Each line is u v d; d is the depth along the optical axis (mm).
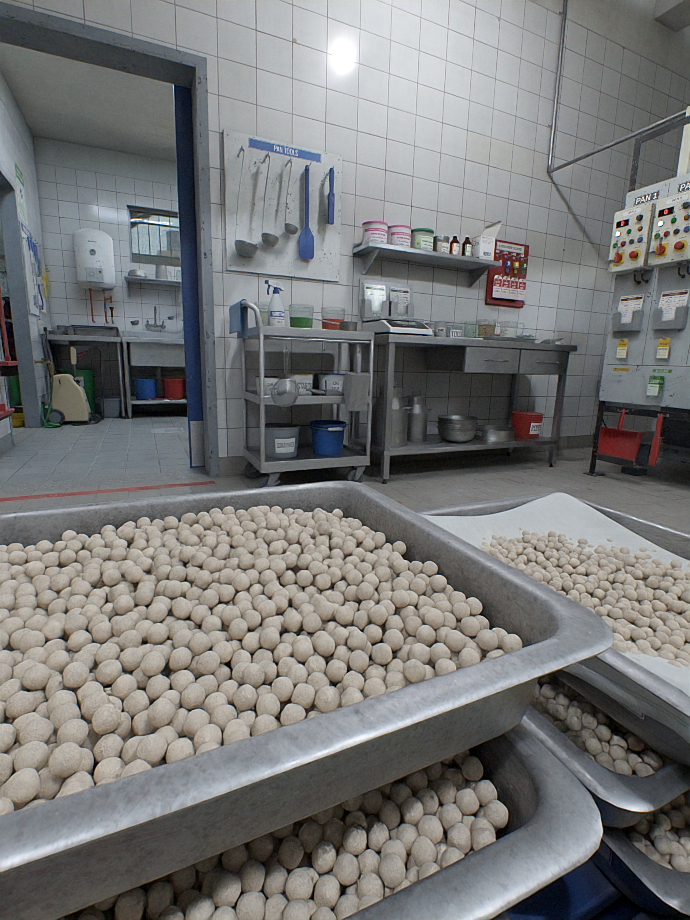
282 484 2558
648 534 813
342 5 2443
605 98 3317
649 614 613
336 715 232
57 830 172
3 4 1883
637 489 2659
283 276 2615
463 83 2829
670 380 2495
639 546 806
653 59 3438
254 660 350
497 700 305
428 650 352
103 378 5467
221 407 2622
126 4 2058
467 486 2624
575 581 694
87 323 5281
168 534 517
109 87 3836
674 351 2466
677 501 2435
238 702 303
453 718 289
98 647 340
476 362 2680
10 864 161
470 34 2781
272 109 2409
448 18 2703
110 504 555
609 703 465
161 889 261
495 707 306
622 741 475
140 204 5254
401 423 2671
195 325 2673
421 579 441
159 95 3946
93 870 207
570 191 3359
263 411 2221
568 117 3214
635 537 823
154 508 575
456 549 451
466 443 2898
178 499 588
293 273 2619
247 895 257
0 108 3536
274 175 2467
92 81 3753
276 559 451
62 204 4948
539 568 761
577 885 479
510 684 263
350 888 277
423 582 436
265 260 2540
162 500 579
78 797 183
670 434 3008
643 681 402
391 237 2681
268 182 2461
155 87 3828
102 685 327
